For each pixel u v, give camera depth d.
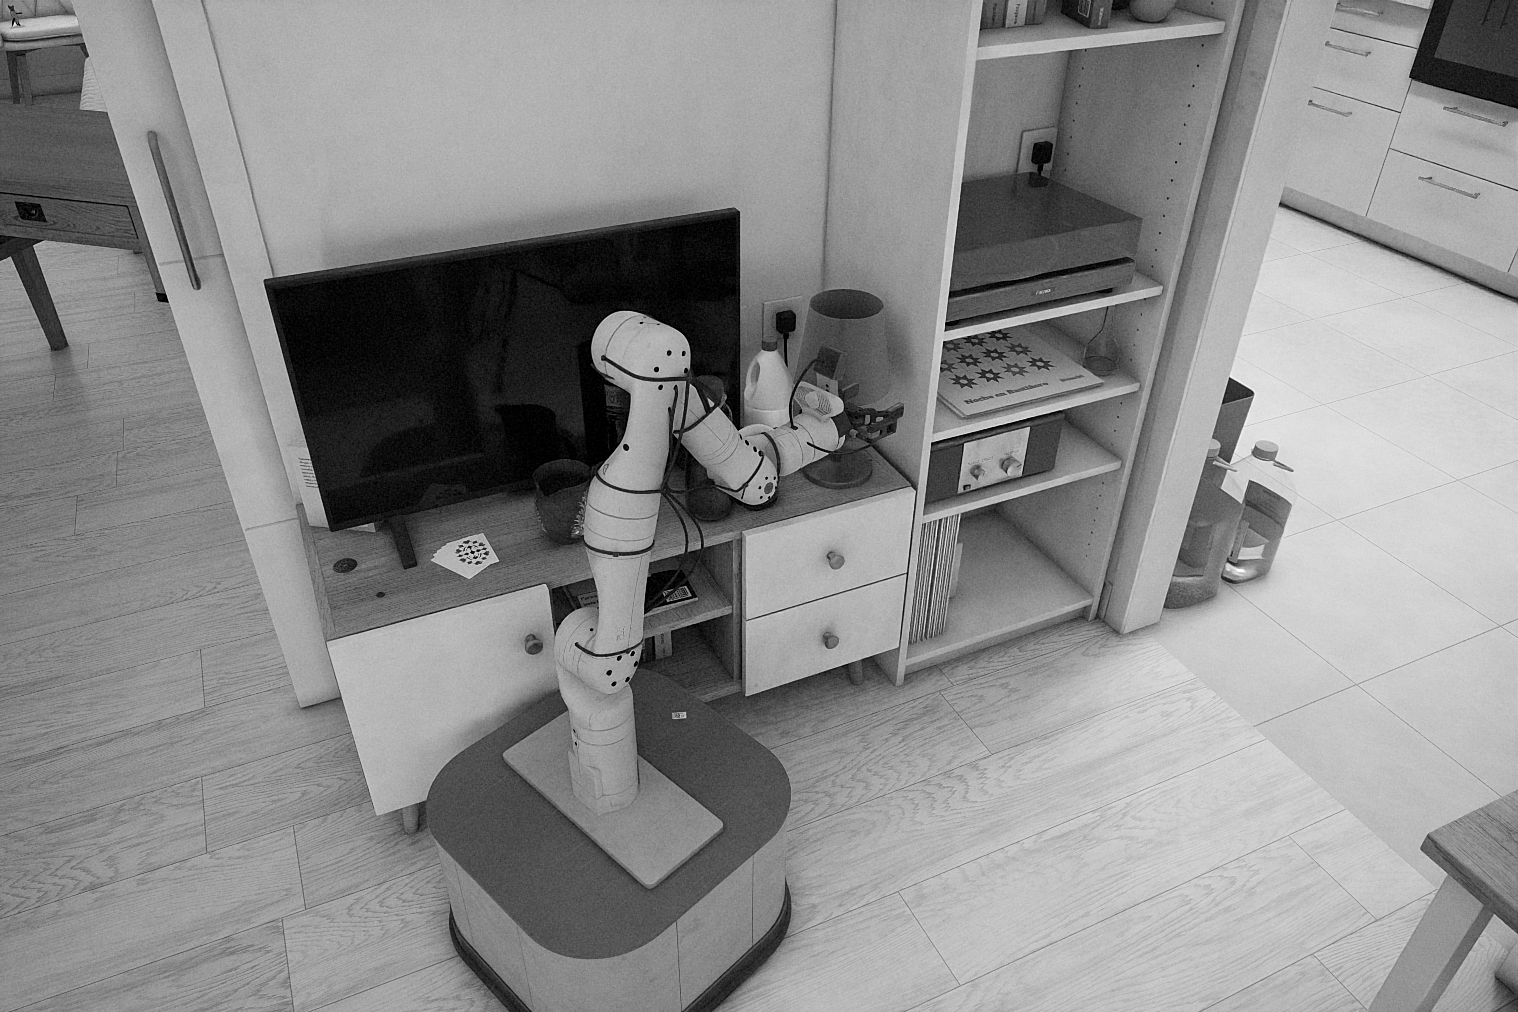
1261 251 1.958
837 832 1.981
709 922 1.580
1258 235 1.933
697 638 2.185
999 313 1.906
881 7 1.739
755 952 1.736
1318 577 2.600
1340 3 4.181
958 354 2.193
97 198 2.504
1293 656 2.374
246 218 1.648
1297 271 4.113
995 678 2.311
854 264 2.018
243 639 2.393
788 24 1.856
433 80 1.666
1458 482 2.940
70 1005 1.701
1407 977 1.166
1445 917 1.104
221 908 1.843
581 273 1.723
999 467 2.113
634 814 1.625
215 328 1.754
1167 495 2.226
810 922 1.830
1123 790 2.066
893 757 2.129
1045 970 1.762
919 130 1.724
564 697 1.528
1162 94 1.907
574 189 1.850
